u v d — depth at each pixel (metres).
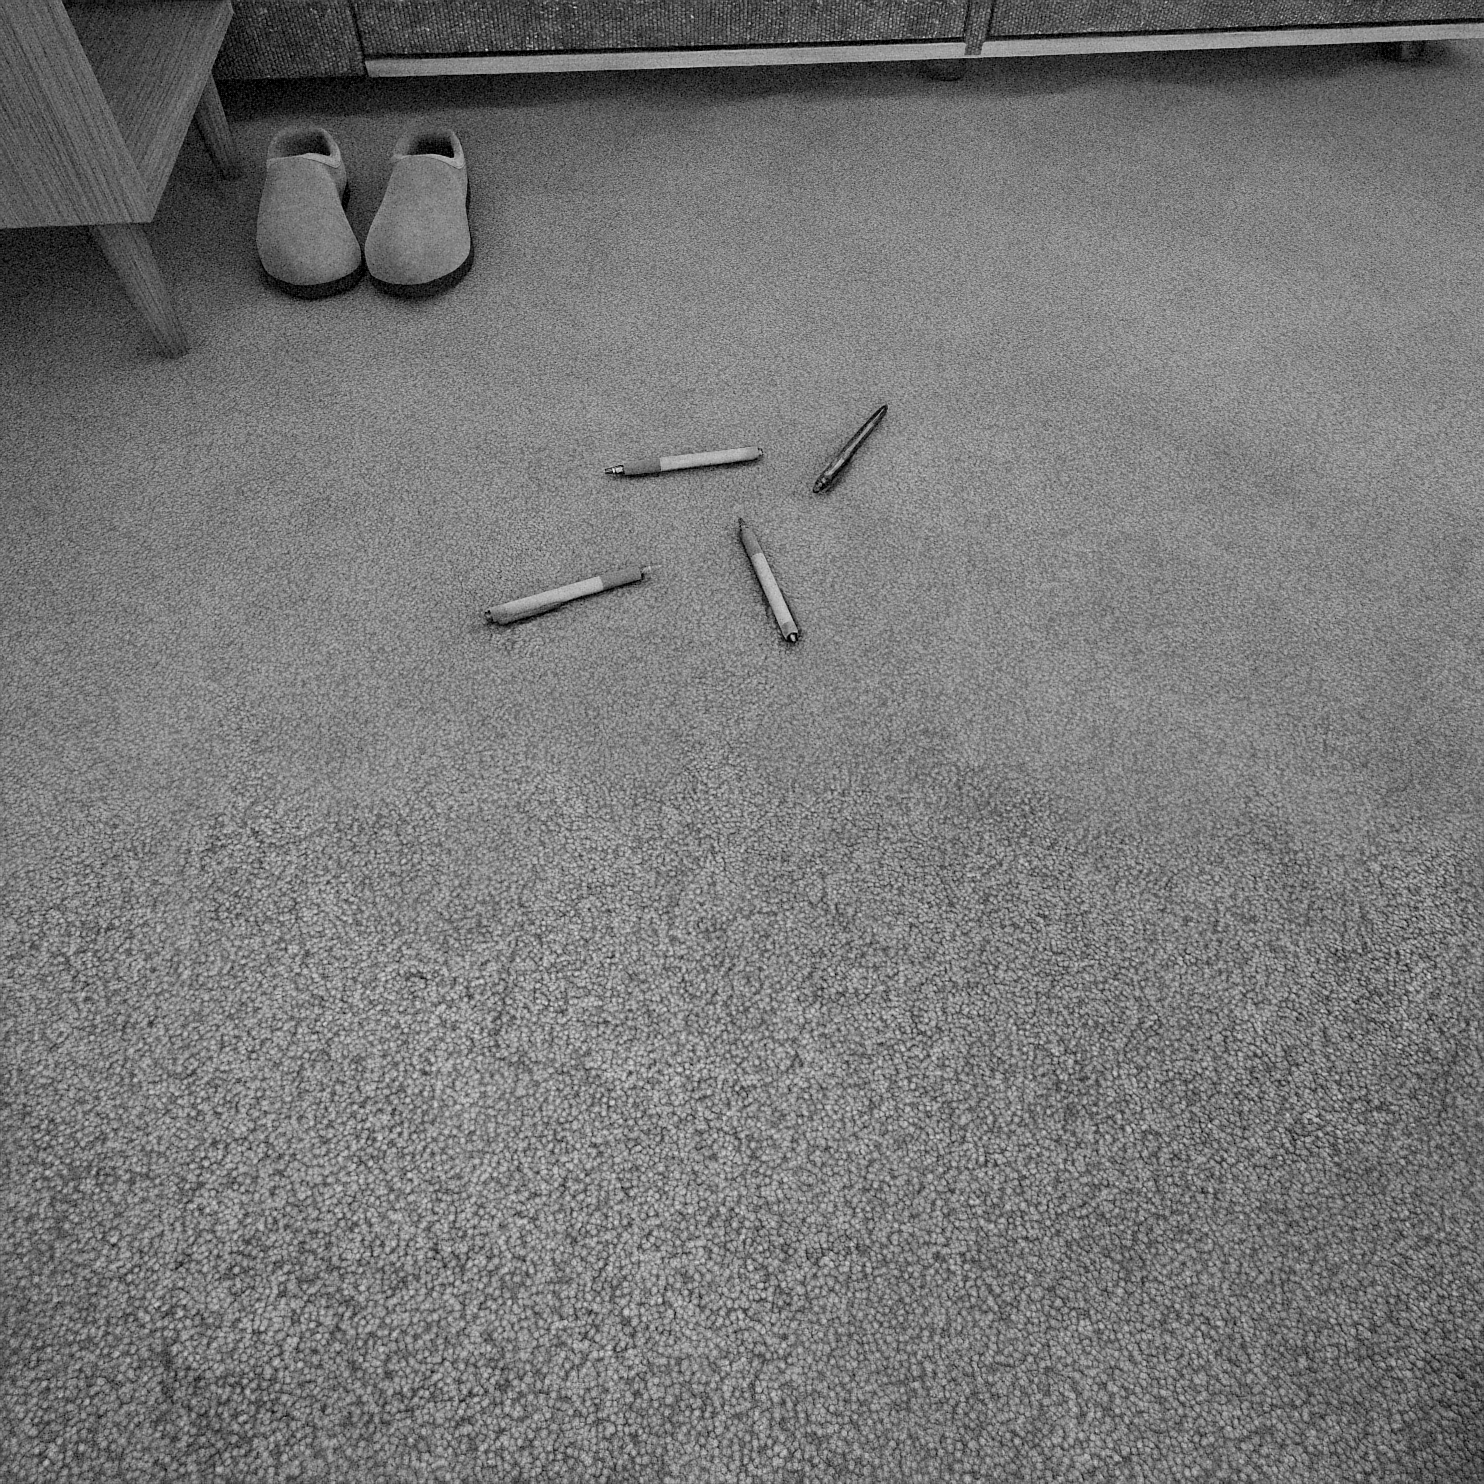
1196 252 1.099
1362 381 0.958
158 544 0.782
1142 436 0.898
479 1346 0.466
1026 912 0.608
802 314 1.005
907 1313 0.478
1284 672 0.731
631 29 1.200
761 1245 0.494
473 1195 0.505
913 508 0.831
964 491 0.846
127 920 0.590
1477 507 0.849
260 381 0.913
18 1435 0.442
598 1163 0.515
